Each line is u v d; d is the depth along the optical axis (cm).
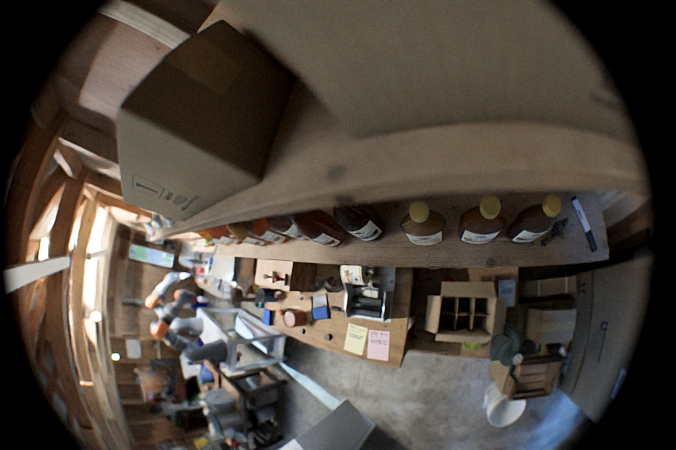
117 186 64.6
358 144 9.4
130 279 241.2
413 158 7.4
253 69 12.2
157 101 6.3
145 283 269.9
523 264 24.9
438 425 98.0
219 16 8.1
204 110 9.2
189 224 24.4
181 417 209.1
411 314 137.6
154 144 8.1
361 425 122.3
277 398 183.9
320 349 189.7
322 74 5.6
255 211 14.1
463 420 87.7
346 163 9.5
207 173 12.2
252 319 242.6
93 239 95.5
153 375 226.9
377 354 77.3
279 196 11.9
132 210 107.6
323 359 184.0
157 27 6.2
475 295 64.3
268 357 228.0
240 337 272.6
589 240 13.8
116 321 191.9
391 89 5.7
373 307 84.8
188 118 8.3
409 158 7.5
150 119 6.2
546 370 44.4
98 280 120.4
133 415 137.9
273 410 179.3
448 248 35.4
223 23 8.1
